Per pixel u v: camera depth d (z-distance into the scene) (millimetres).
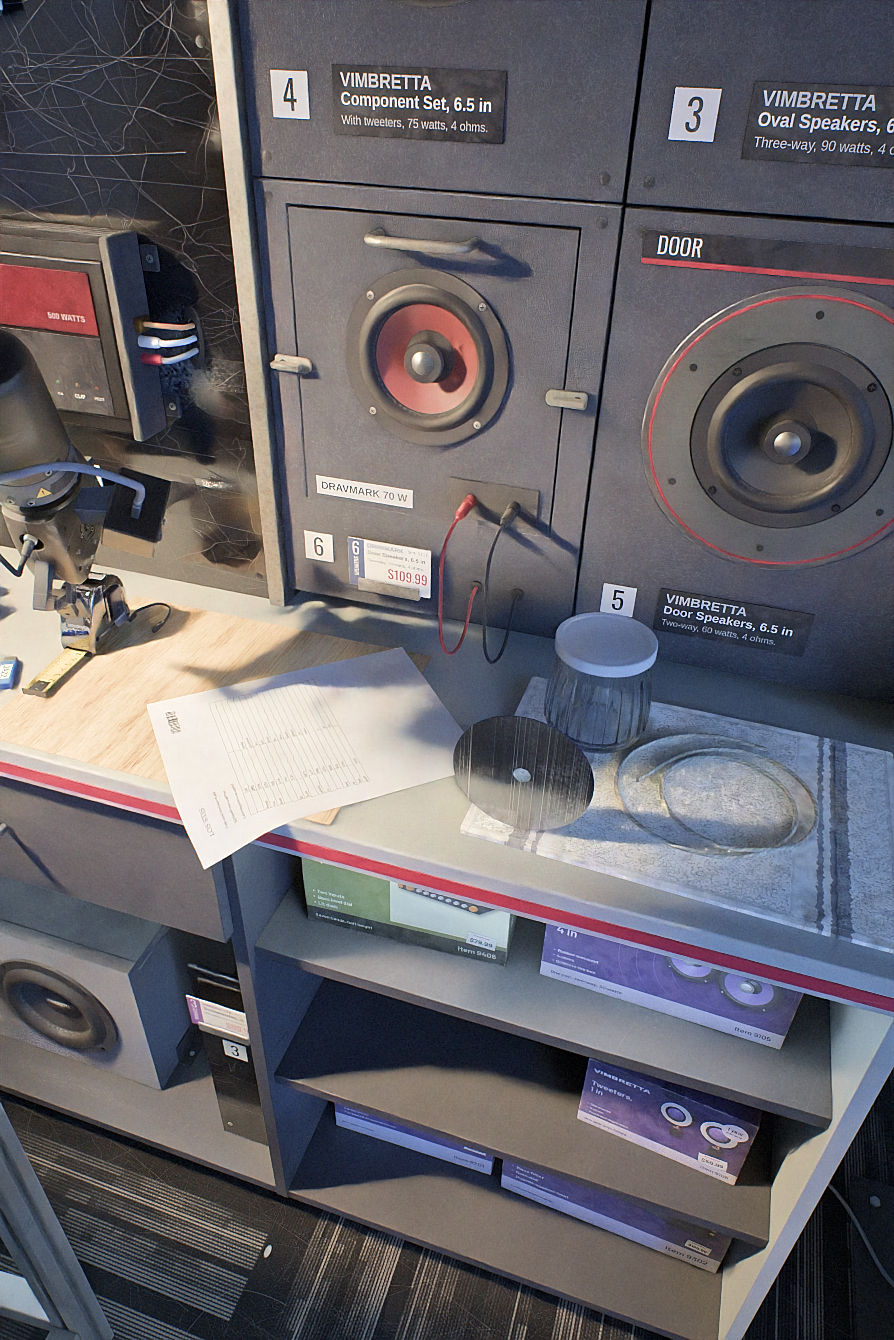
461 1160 1328
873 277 712
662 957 893
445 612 1020
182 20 767
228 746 865
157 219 871
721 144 697
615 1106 1060
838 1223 1378
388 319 855
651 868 747
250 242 844
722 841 774
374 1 716
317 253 841
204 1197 1387
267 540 1027
